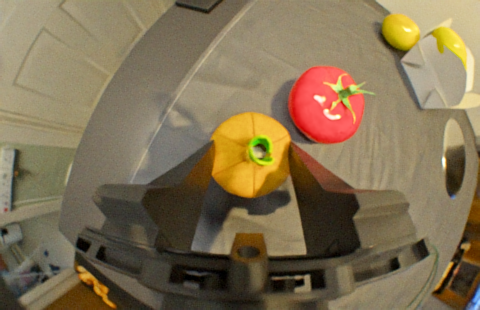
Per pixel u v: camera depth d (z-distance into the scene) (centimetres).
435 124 19.1
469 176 19.0
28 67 29.0
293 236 18.7
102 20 51.4
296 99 14.0
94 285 99.7
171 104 18.9
